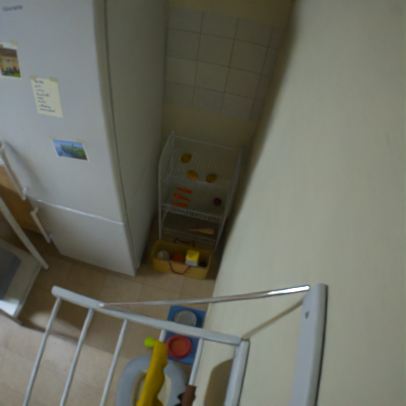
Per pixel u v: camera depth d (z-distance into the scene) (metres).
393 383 0.135
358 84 0.303
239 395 0.485
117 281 1.920
